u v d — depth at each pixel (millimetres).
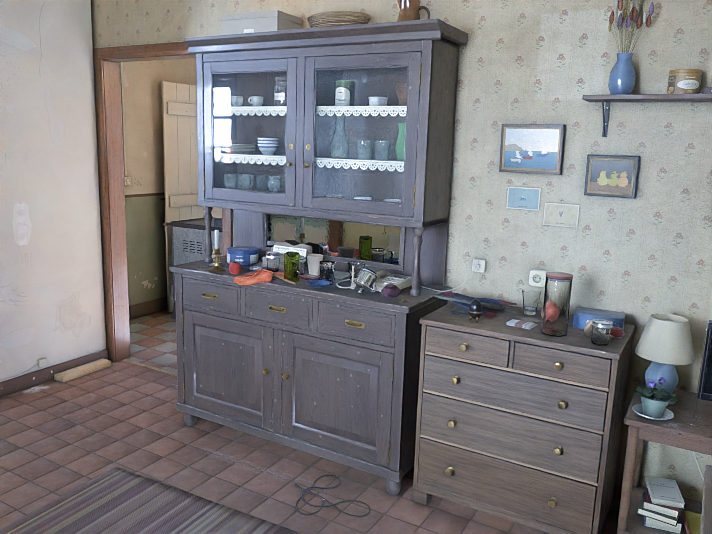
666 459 2653
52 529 2498
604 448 2333
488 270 2927
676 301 2543
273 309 2965
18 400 3719
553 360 2376
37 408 3624
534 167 2734
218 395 3290
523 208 2795
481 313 2594
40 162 3810
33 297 3880
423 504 2779
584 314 2535
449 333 2578
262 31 3057
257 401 3156
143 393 3890
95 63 4042
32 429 3358
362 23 2870
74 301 4137
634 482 2647
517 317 2692
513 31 2707
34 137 3757
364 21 2864
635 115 2517
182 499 2739
